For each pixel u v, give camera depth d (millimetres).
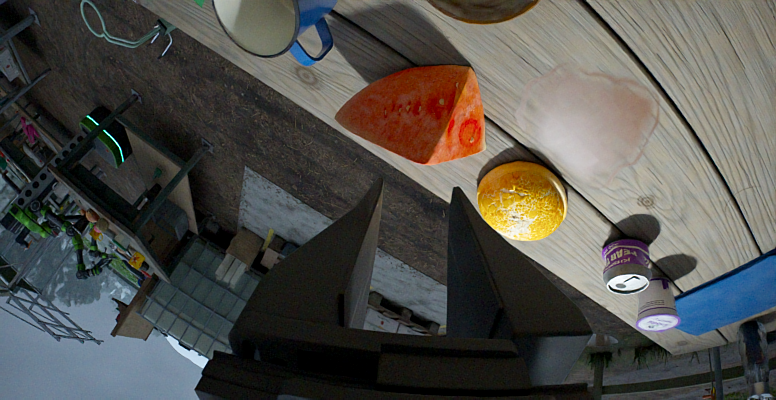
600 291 471
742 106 195
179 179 1807
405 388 51
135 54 1560
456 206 121
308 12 224
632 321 511
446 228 1788
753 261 298
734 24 158
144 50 1508
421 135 270
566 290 1866
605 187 322
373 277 2650
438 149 268
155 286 2594
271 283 69
